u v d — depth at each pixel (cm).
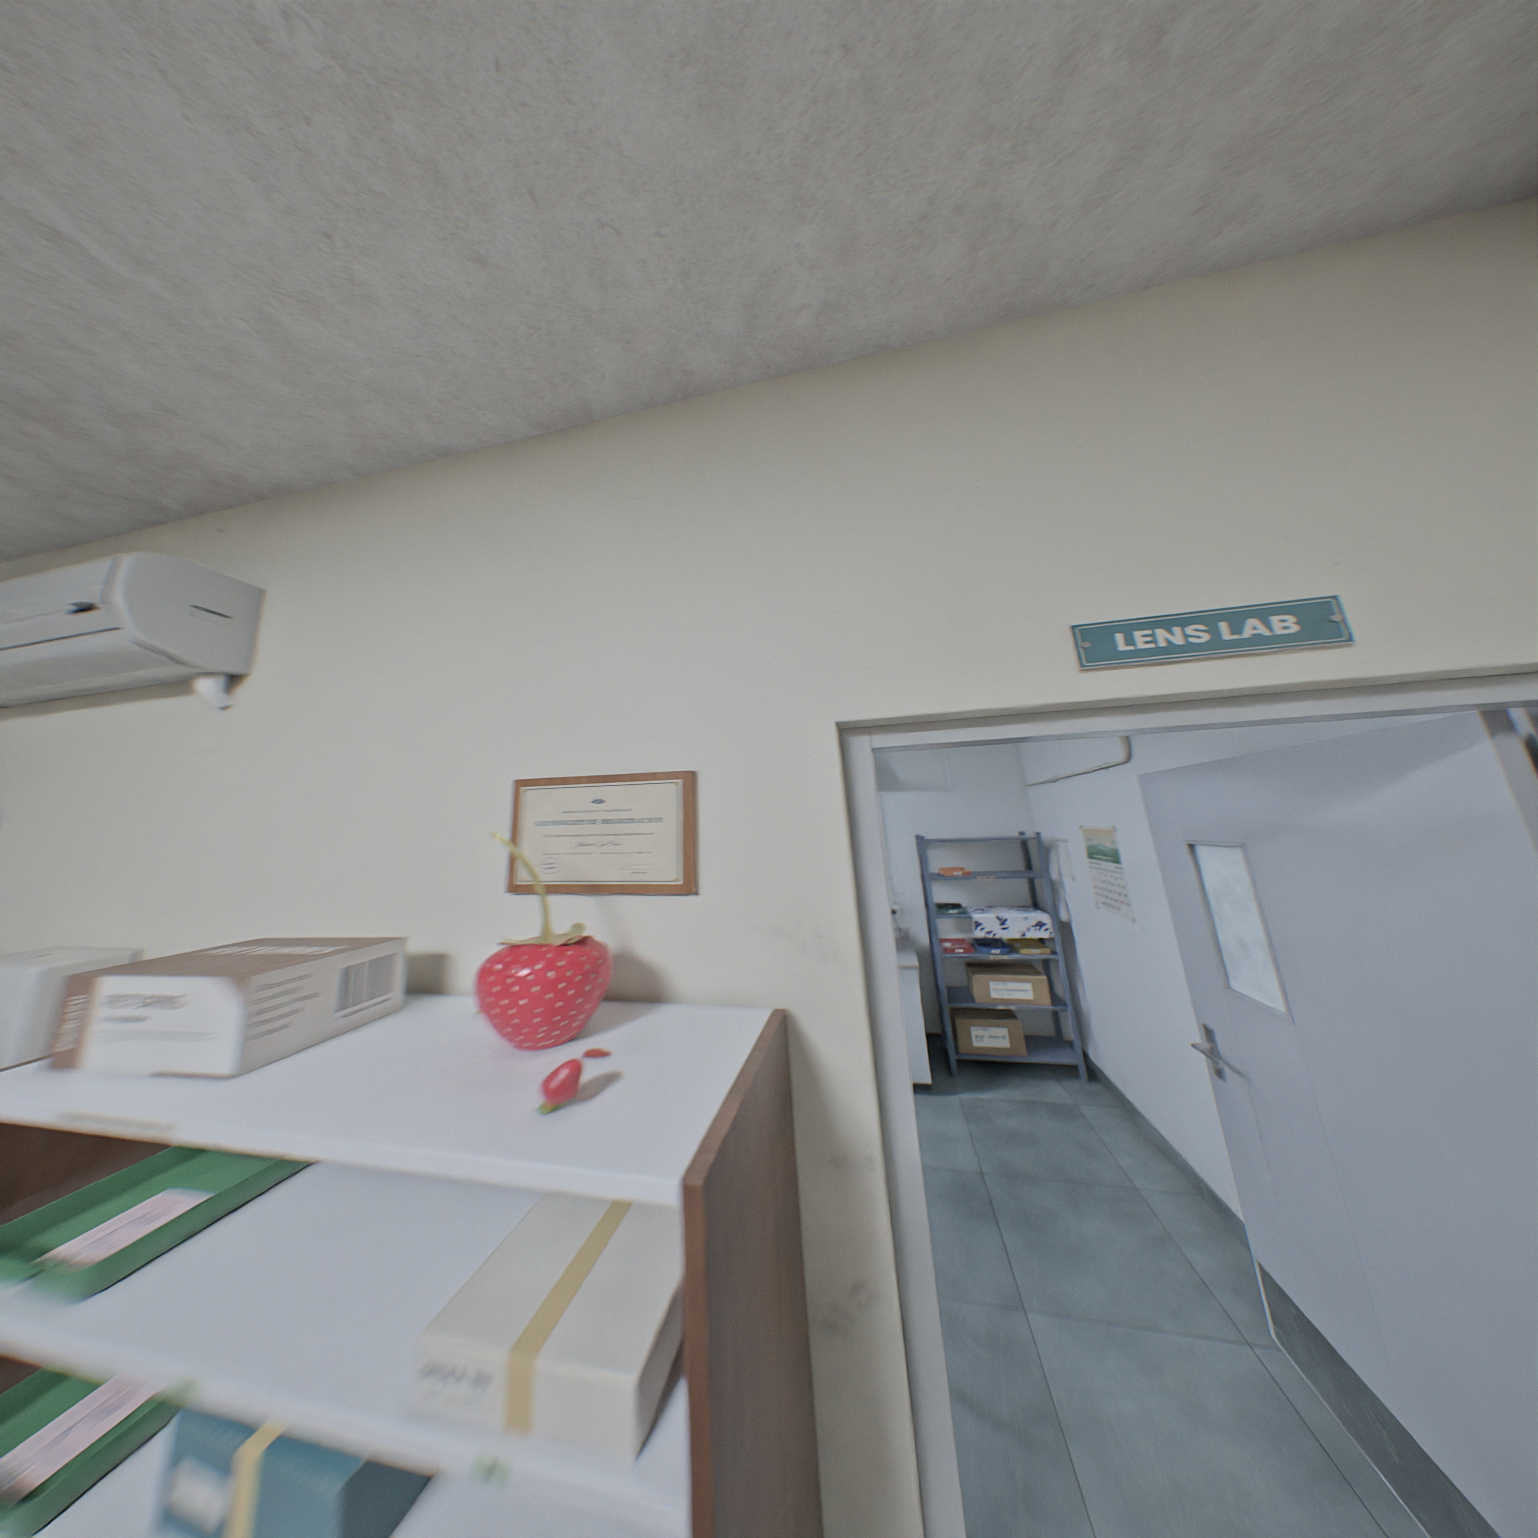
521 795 81.6
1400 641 60.0
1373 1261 96.0
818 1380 58.1
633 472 92.1
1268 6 50.1
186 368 83.0
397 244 67.0
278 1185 60.2
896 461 80.3
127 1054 54.2
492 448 101.7
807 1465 50.5
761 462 86.1
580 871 76.5
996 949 276.0
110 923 98.7
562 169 60.1
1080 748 232.9
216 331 77.3
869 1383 57.0
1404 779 80.3
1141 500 70.3
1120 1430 109.7
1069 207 65.9
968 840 287.7
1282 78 55.1
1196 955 140.1
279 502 113.6
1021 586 71.6
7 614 92.6
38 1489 45.4
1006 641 70.5
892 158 60.4
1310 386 68.3
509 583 93.3
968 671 70.9
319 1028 60.2
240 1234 52.8
